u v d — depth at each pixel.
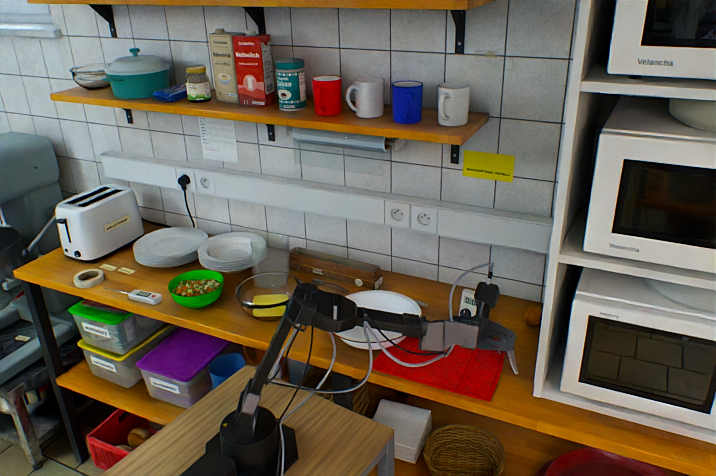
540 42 1.505
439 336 1.235
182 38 1.984
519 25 1.511
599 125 1.522
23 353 2.338
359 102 1.606
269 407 1.529
